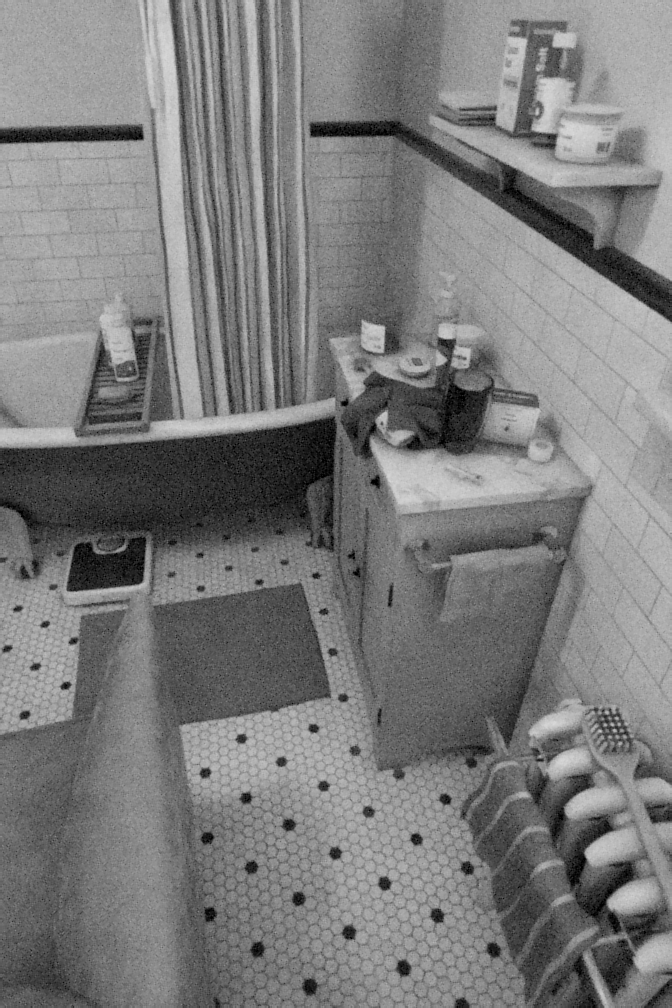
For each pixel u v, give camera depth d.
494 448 1.277
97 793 0.889
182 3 1.313
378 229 2.386
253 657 1.943
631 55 0.984
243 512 2.499
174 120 1.424
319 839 1.529
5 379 2.276
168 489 2.031
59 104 2.007
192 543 2.354
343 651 1.973
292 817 1.569
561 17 1.160
